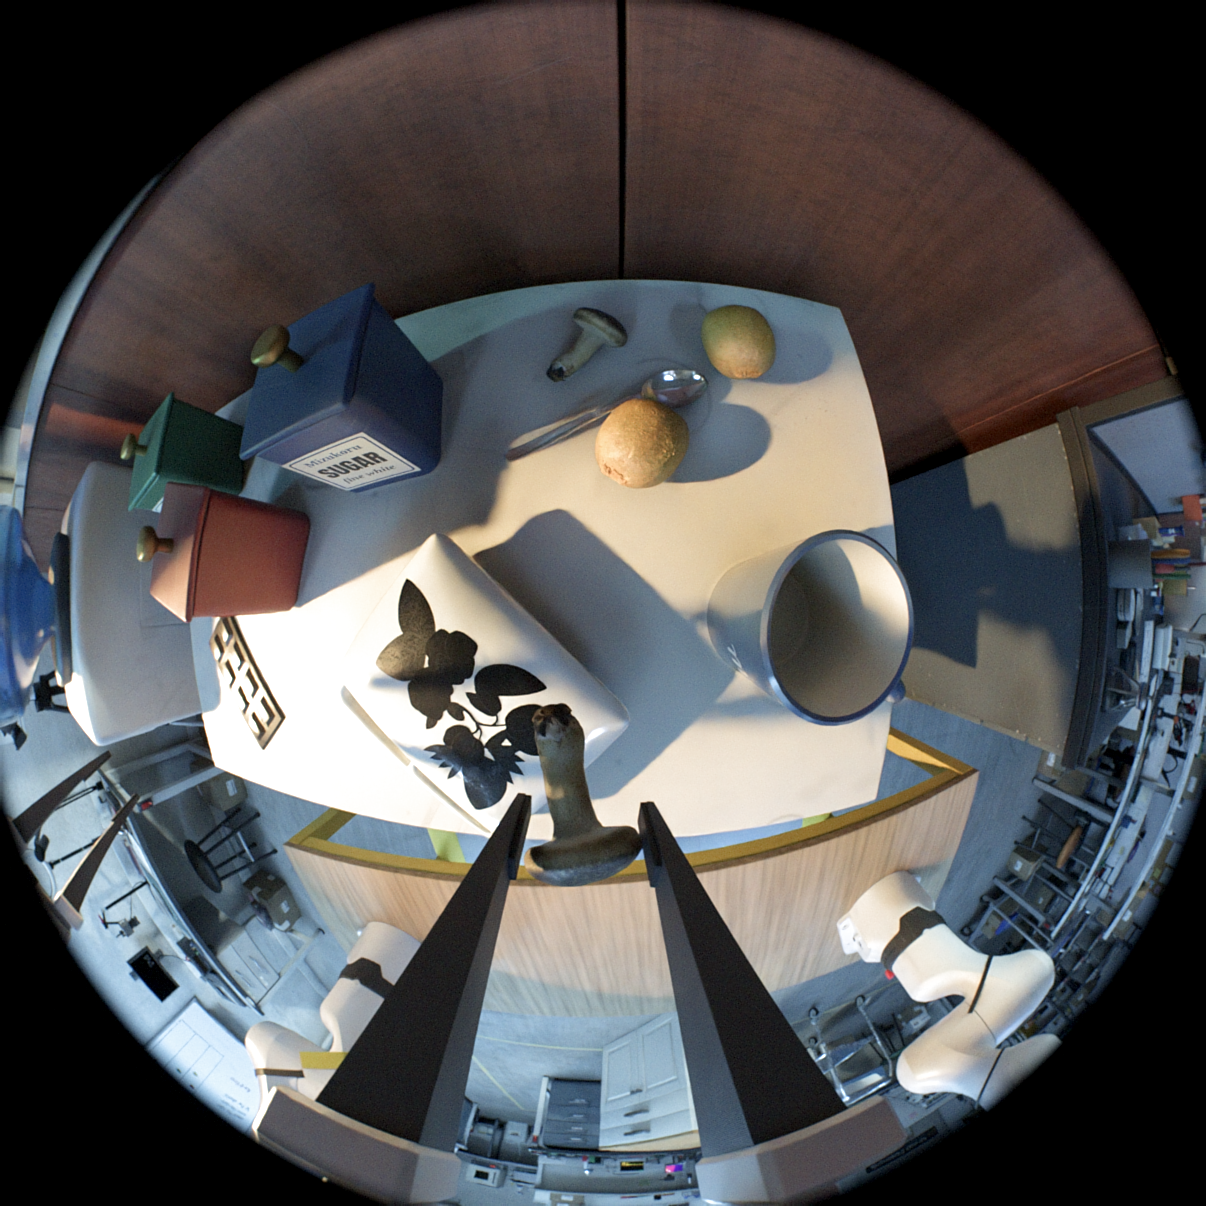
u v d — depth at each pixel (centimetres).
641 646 21.5
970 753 101.2
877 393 34.4
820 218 12.0
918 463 54.2
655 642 21.4
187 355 13.3
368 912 42.8
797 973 40.8
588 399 20.7
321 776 23.0
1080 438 13.6
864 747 21.3
